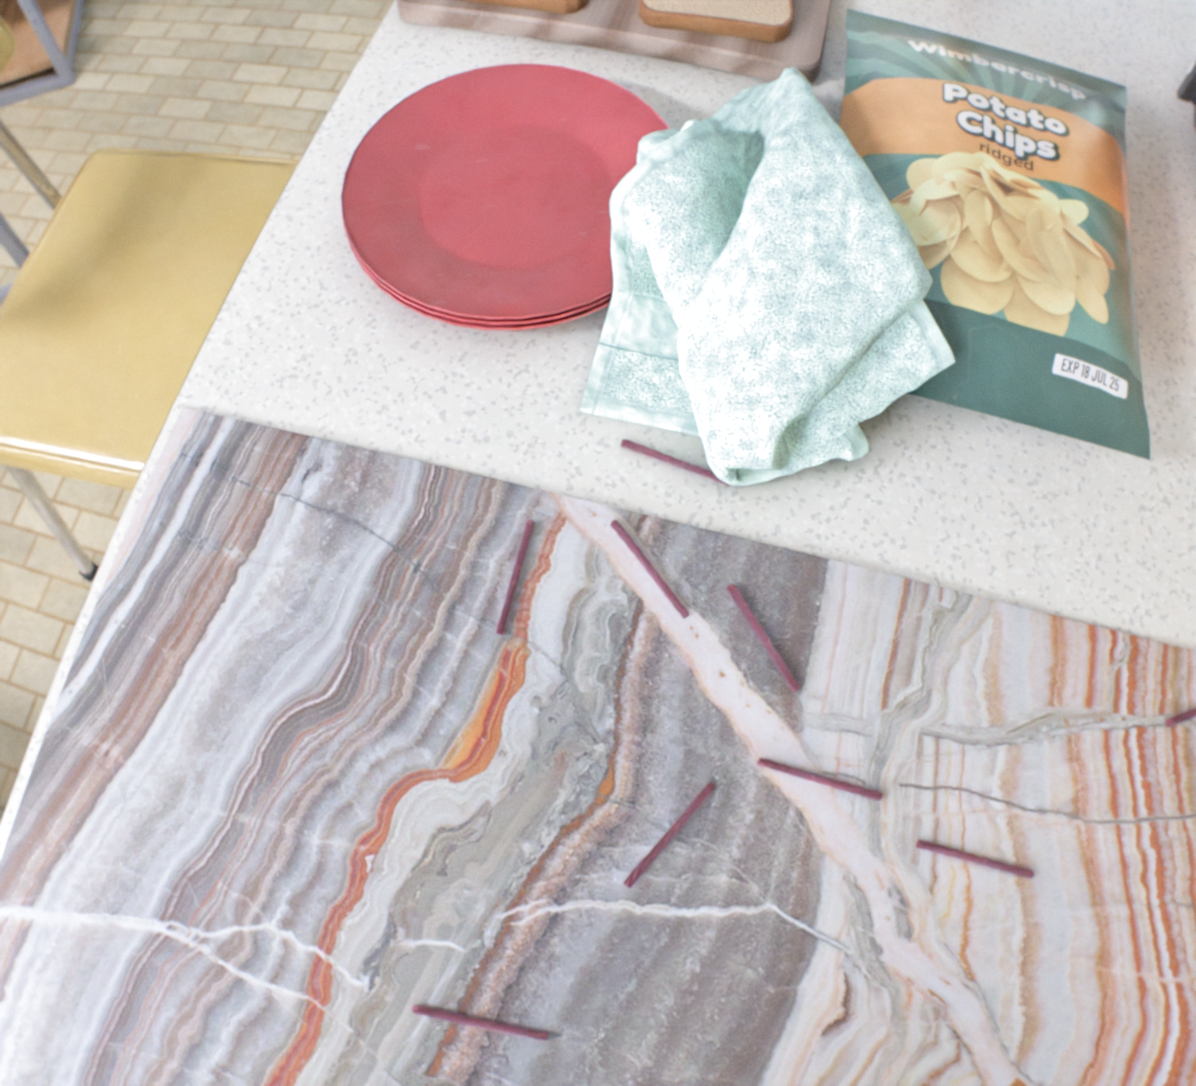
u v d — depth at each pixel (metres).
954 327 0.458
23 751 1.173
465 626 0.452
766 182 0.464
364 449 0.488
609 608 0.455
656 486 0.481
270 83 1.629
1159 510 0.474
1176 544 0.466
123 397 0.854
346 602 0.457
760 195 0.462
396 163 0.539
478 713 0.437
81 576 1.267
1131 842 0.407
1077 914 0.396
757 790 0.422
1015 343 0.456
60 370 0.868
